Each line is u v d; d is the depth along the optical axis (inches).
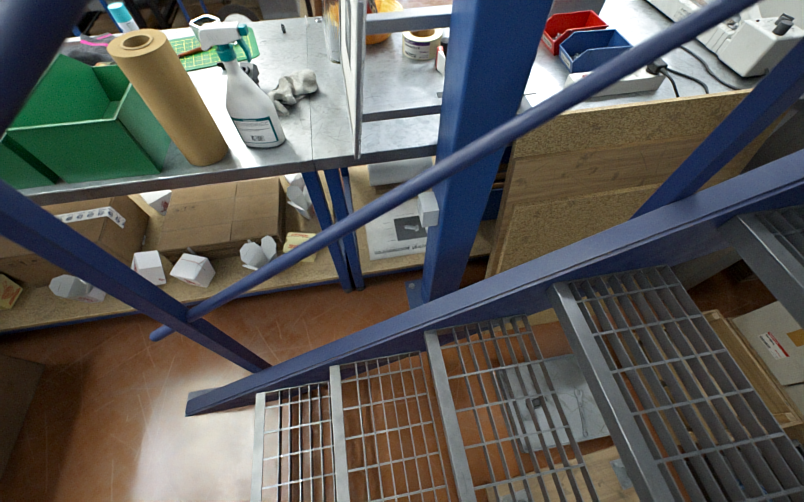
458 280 48.55
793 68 17.60
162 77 24.39
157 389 52.72
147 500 45.14
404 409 50.98
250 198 58.93
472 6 18.81
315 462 47.37
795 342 44.79
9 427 48.29
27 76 11.36
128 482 46.23
